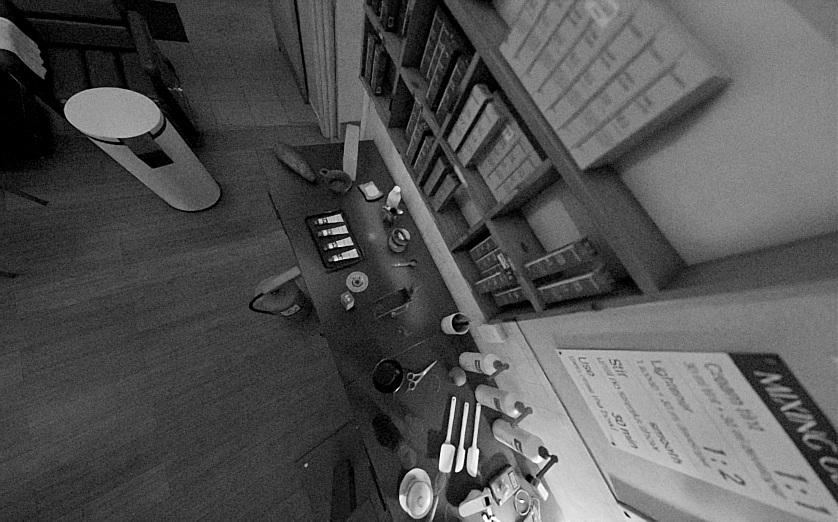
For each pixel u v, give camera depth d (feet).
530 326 2.524
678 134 1.192
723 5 0.982
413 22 2.008
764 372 1.216
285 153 3.409
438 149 2.280
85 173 5.206
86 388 4.097
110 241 4.923
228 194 6.051
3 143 4.329
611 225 1.217
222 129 6.631
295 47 6.478
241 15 8.420
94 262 4.722
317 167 3.805
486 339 3.100
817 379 1.098
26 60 3.970
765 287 0.873
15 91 4.661
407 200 4.008
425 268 3.798
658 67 0.962
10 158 4.523
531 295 1.823
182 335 4.759
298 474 4.590
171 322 4.776
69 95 4.323
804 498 1.245
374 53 2.769
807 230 0.985
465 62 1.738
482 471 3.000
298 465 4.606
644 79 1.004
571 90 1.237
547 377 2.551
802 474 1.223
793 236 1.016
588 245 1.435
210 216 5.724
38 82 4.137
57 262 4.546
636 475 2.045
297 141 7.321
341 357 2.929
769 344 1.182
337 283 3.241
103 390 4.152
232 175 6.262
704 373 1.417
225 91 7.106
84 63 4.658
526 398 2.970
